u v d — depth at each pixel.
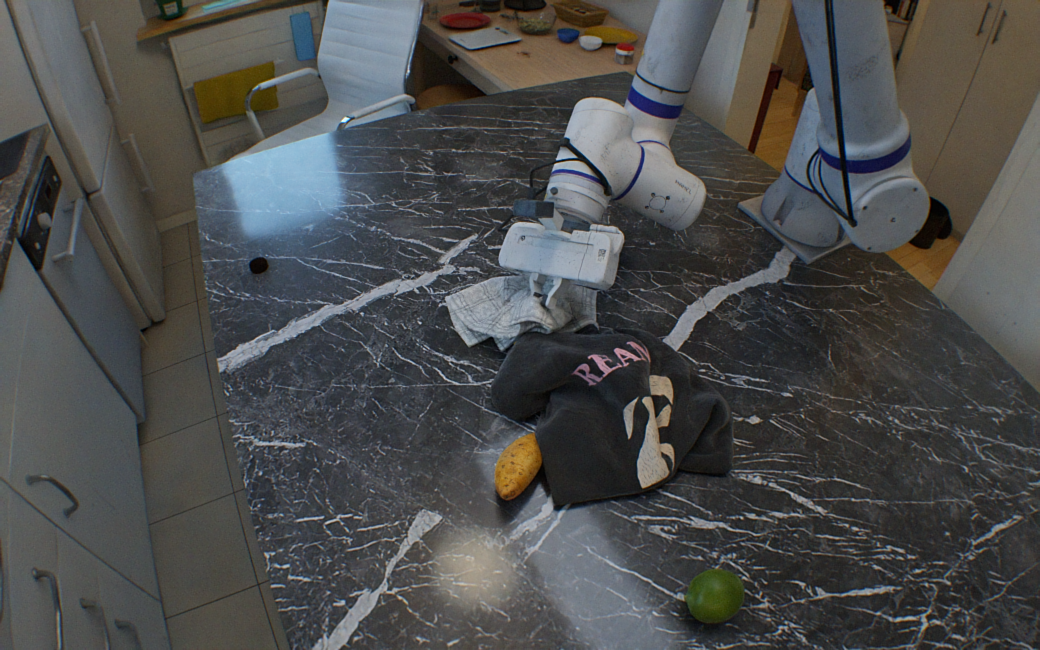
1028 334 1.044
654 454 0.714
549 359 0.786
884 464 0.755
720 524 0.701
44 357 1.020
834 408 0.827
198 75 1.964
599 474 0.722
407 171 1.258
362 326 0.932
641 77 0.898
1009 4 1.721
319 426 0.797
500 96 1.537
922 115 2.368
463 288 0.997
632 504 0.724
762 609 0.620
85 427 1.126
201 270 2.186
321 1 2.012
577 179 0.829
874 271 1.061
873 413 0.819
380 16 1.767
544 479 0.749
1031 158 0.940
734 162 1.327
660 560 0.670
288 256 1.053
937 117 2.296
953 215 2.404
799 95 3.172
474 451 0.777
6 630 0.559
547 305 0.846
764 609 0.620
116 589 0.962
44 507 0.815
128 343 1.635
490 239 1.091
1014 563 0.624
